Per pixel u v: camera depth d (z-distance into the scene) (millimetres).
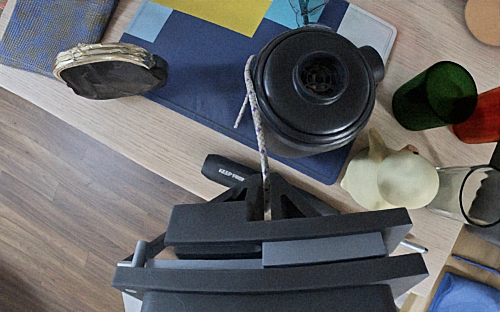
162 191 1136
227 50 245
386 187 166
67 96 252
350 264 65
